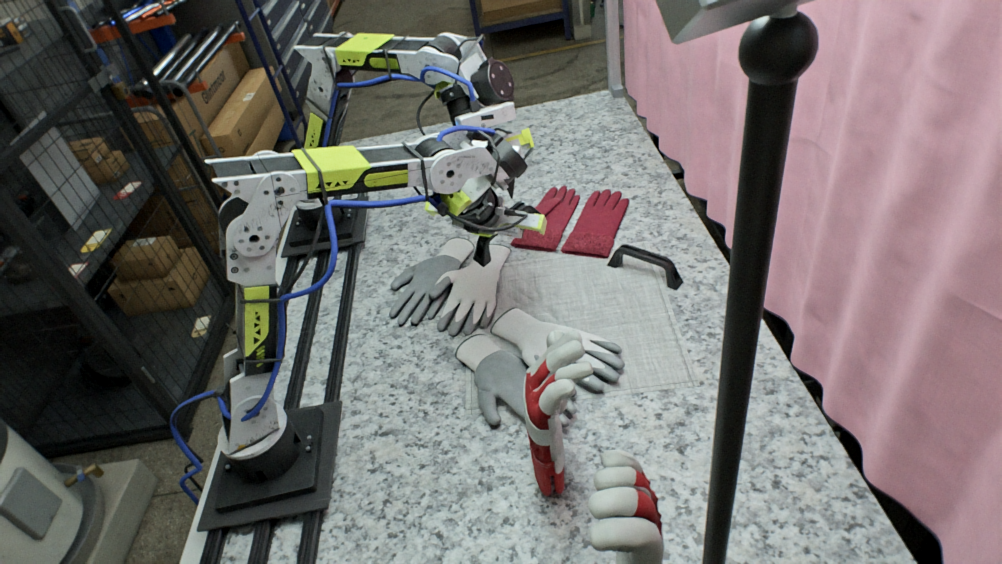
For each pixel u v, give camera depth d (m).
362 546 0.821
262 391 0.812
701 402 0.902
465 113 0.979
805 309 0.849
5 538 1.553
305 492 0.864
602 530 0.542
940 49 0.523
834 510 0.753
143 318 2.661
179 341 2.500
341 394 1.035
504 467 0.875
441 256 1.248
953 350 0.587
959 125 0.533
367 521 0.847
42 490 1.646
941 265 0.576
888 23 0.586
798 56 0.221
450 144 0.831
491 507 0.831
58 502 1.690
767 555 0.726
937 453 0.658
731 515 0.438
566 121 1.647
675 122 1.344
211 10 3.730
